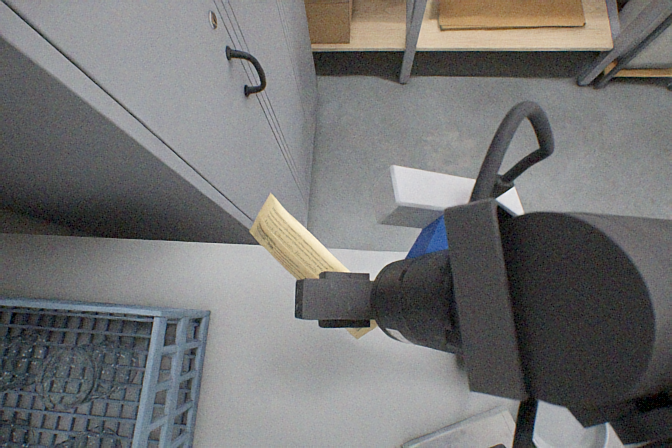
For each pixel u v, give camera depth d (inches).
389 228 54.62
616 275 3.10
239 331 17.74
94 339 18.20
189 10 15.18
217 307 18.13
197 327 17.95
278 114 32.39
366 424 16.22
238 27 21.13
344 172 57.54
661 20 46.81
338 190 56.84
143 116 12.34
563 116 57.06
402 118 59.20
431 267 6.58
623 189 53.30
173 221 24.29
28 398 17.71
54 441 16.98
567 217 3.55
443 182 7.14
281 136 34.04
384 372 16.73
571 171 54.64
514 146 56.41
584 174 54.36
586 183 53.98
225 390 17.07
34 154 13.77
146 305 18.44
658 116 55.80
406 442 15.90
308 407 16.60
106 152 13.15
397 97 60.29
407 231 54.29
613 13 51.29
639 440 3.37
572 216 3.50
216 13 17.93
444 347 6.46
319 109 60.87
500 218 5.07
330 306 8.19
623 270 3.05
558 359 3.59
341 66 62.75
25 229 25.41
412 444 15.40
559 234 3.63
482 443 15.07
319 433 16.28
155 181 16.13
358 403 16.47
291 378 16.98
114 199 19.60
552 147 5.76
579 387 3.38
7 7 7.46
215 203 19.20
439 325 6.07
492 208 4.05
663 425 3.16
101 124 10.99
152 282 18.73
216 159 18.90
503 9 52.22
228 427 16.64
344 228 55.18
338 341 17.25
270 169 30.47
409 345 16.94
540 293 3.82
